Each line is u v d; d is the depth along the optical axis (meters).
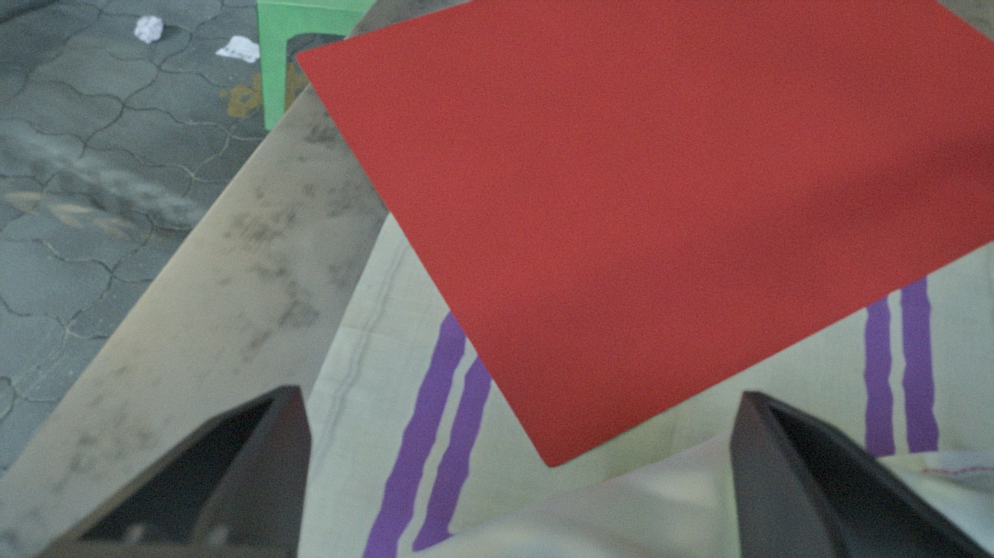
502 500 0.236
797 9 0.378
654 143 0.323
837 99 0.341
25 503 0.236
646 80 0.347
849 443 0.120
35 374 1.181
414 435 0.249
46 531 0.231
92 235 1.338
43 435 0.249
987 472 0.240
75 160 1.442
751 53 0.359
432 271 0.285
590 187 0.309
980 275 0.285
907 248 0.292
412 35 0.365
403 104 0.338
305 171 0.316
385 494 0.237
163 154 1.450
